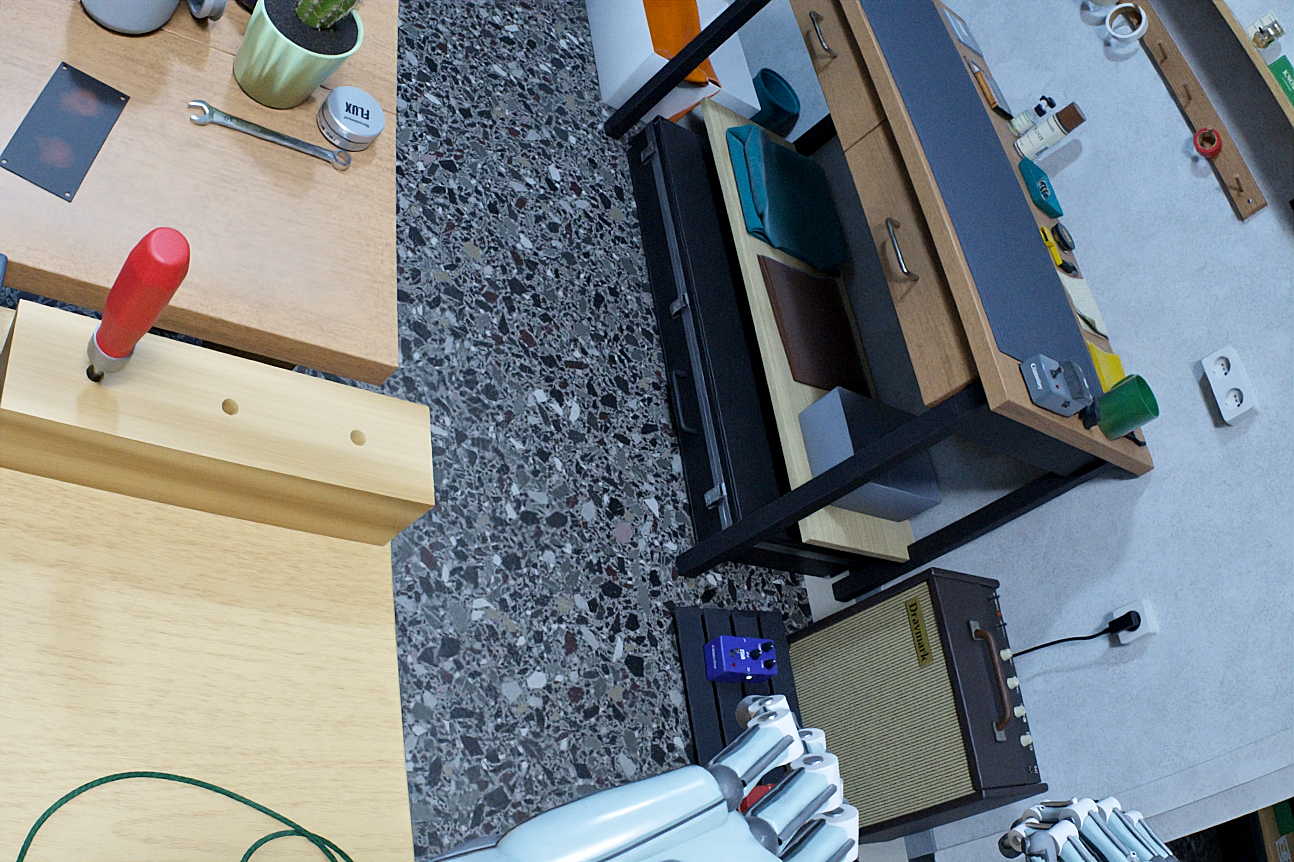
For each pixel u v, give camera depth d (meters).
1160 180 1.953
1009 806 1.929
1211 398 1.792
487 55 2.382
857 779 1.862
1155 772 1.712
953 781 1.708
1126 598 1.848
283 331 0.712
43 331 0.536
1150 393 1.715
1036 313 1.743
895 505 2.100
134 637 0.566
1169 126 1.952
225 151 0.745
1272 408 1.690
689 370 2.205
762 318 2.204
